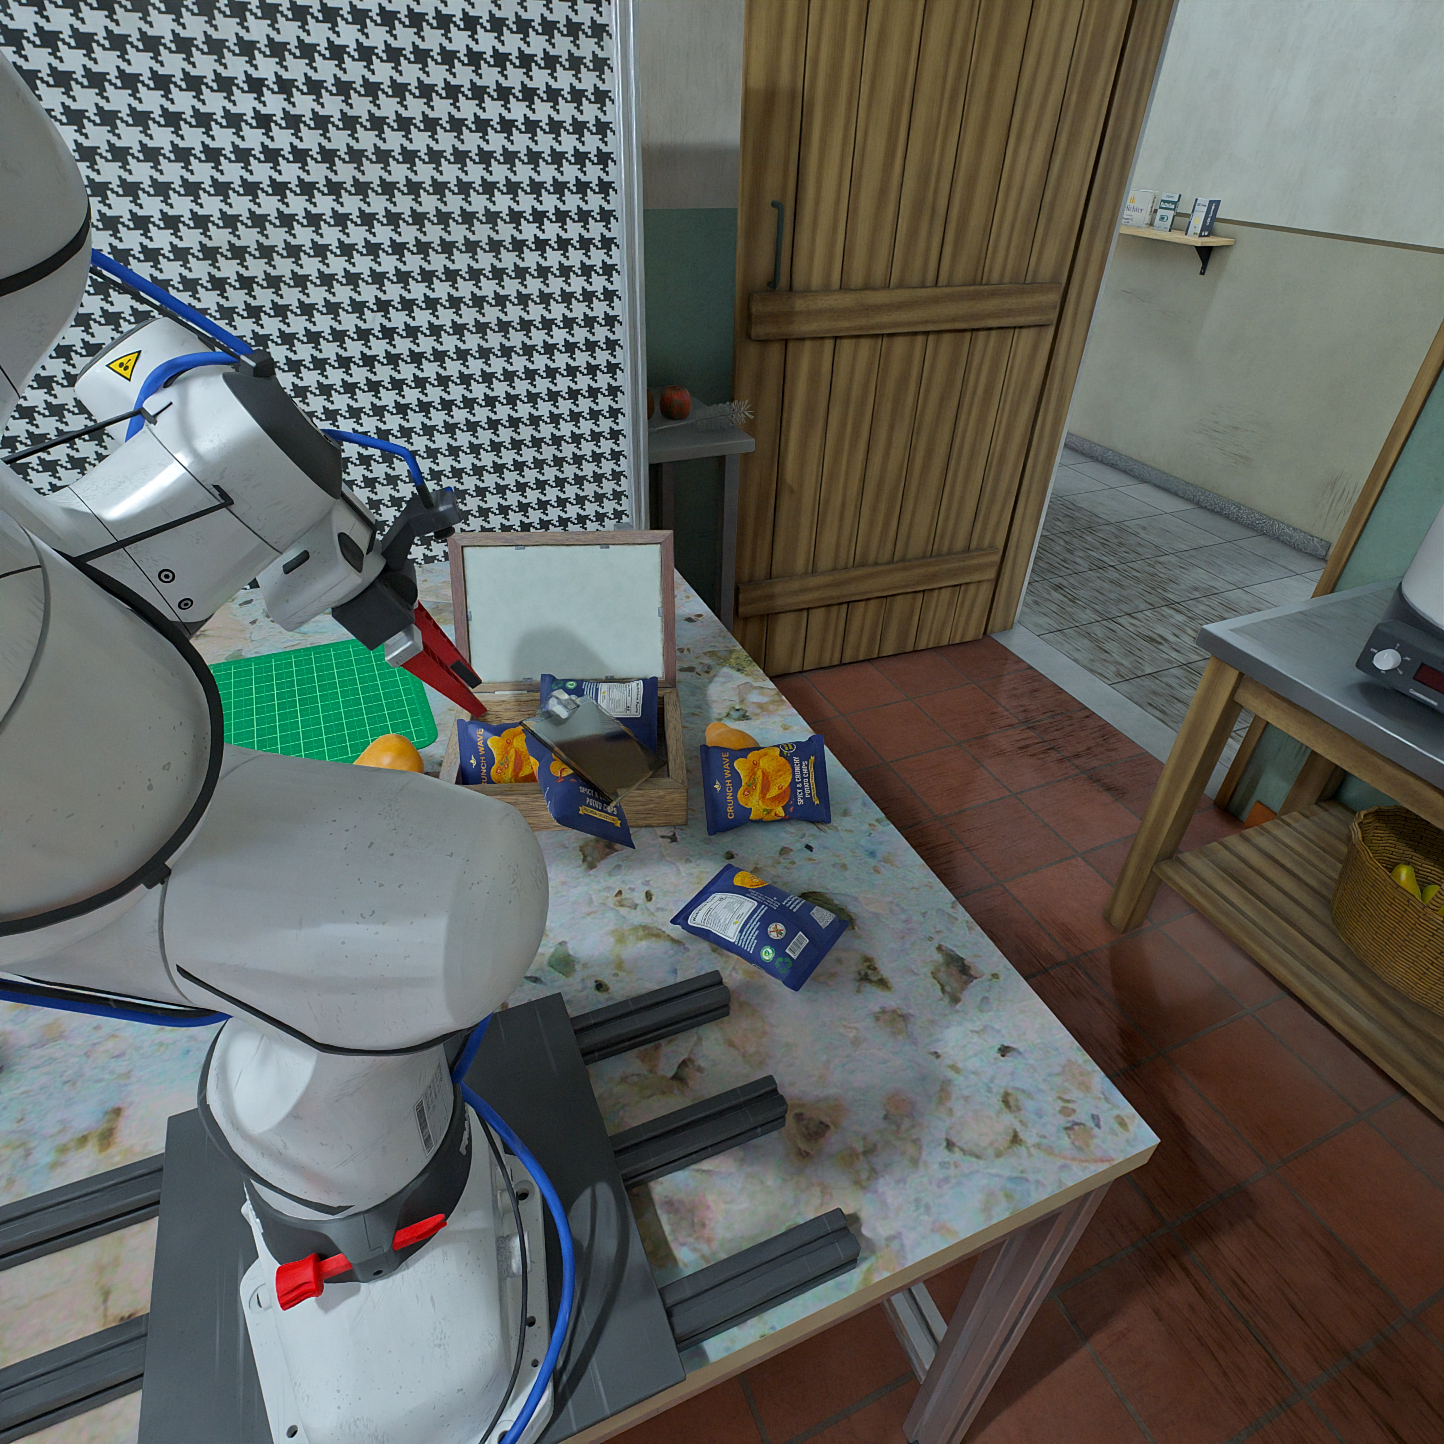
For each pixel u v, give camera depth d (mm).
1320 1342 1272
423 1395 450
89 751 217
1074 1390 1216
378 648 1233
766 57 1760
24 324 309
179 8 990
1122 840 2138
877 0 1771
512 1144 515
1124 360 4199
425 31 1086
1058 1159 661
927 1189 640
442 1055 472
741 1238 609
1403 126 2979
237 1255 559
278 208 1125
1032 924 1910
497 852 342
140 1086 689
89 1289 573
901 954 817
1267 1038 1690
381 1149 432
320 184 1128
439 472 1388
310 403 1262
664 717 1066
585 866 899
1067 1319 1287
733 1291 555
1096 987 1777
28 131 280
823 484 2363
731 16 1887
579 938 822
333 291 1198
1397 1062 1406
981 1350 900
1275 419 3596
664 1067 715
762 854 920
